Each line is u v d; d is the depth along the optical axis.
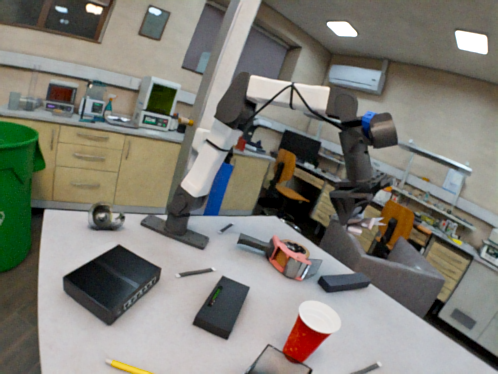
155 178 2.177
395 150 2.938
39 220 1.585
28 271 1.115
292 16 2.857
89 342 0.292
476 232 2.082
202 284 0.540
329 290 0.653
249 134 3.120
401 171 2.811
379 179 0.472
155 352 0.329
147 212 2.259
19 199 1.037
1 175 0.873
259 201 4.040
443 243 1.943
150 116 2.153
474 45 1.539
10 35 1.337
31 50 1.526
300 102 0.516
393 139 0.451
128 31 2.009
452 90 2.339
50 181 1.600
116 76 2.092
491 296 1.531
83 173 1.756
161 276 0.515
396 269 1.217
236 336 0.421
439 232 2.145
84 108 1.684
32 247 1.302
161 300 0.447
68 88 1.659
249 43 3.091
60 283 0.368
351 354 0.437
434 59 2.282
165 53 2.333
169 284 0.501
